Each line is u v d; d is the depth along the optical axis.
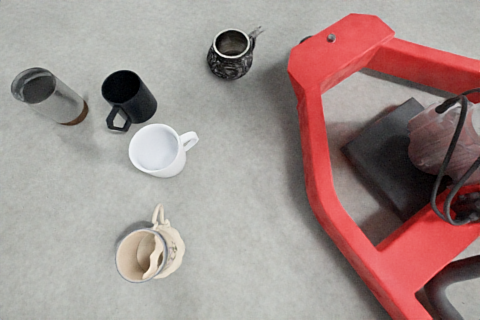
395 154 0.450
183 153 0.416
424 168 0.408
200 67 0.559
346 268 0.425
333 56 0.451
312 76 0.438
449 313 0.374
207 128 0.511
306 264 0.428
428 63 0.465
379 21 0.475
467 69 0.450
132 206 0.463
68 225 0.453
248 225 0.450
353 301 0.410
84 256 0.437
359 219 0.451
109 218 0.456
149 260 0.426
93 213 0.460
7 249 0.442
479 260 0.339
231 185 0.473
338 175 0.477
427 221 0.366
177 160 0.395
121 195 0.470
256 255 0.434
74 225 0.453
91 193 0.471
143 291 0.418
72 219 0.457
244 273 0.425
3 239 0.448
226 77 0.521
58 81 0.442
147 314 0.407
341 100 0.528
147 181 0.477
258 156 0.491
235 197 0.466
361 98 0.529
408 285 0.340
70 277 0.426
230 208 0.460
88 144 0.503
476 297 0.411
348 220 0.368
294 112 0.520
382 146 0.456
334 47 0.457
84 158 0.494
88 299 0.416
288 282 0.420
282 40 0.580
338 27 0.472
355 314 0.404
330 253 0.433
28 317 0.409
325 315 0.404
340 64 0.446
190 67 0.559
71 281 0.424
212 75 0.551
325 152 0.402
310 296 0.413
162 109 0.526
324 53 0.453
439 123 0.365
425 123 0.393
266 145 0.498
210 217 0.455
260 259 0.431
